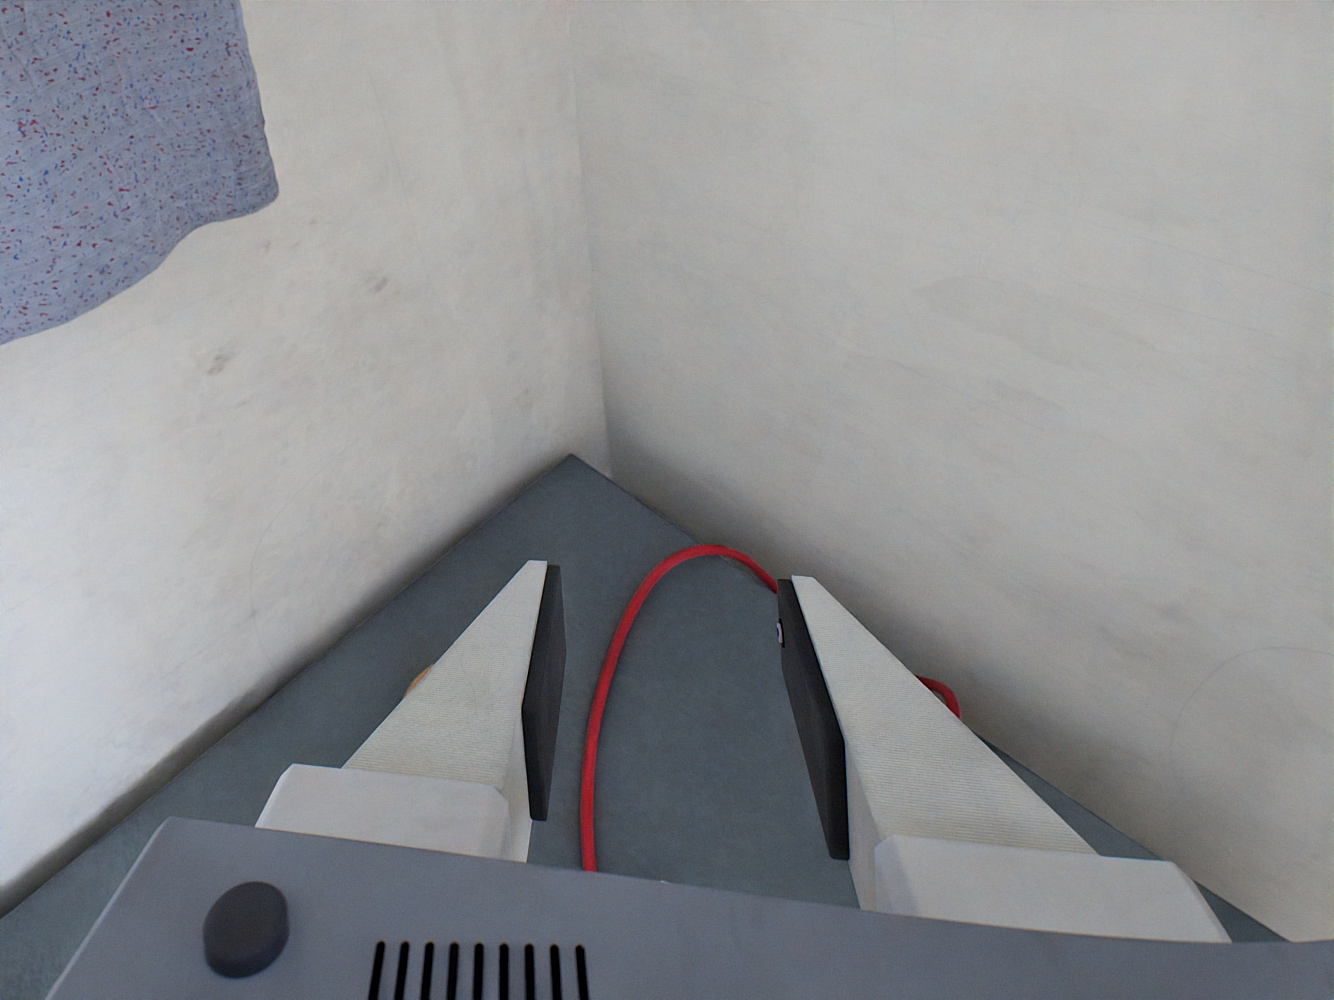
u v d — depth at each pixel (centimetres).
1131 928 6.7
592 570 58.0
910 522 51.7
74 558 45.4
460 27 50.6
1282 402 34.5
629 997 5.7
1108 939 5.8
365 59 47.2
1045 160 37.4
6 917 46.8
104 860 48.3
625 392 68.8
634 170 57.0
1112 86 34.4
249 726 53.1
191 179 35.4
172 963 6.2
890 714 9.6
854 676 10.3
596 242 63.5
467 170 54.4
